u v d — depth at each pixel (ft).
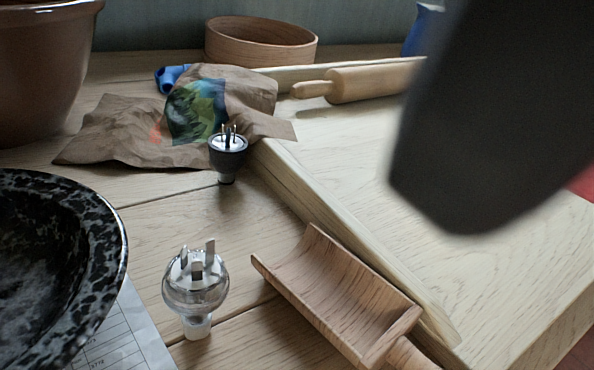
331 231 1.116
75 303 0.709
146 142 1.454
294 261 1.064
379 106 2.038
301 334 0.896
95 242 0.839
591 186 1.621
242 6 2.684
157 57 2.341
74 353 0.625
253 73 1.735
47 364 0.602
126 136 1.386
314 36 2.397
